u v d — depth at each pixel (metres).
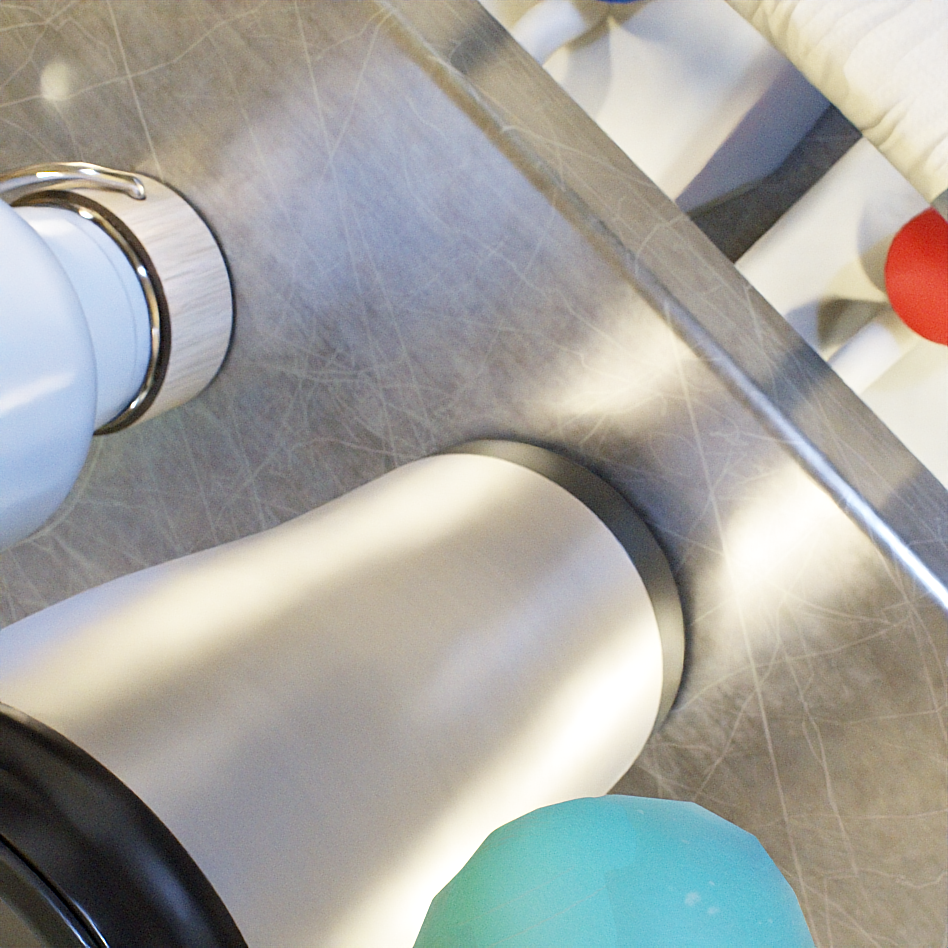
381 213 0.357
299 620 0.264
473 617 0.291
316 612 0.268
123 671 0.241
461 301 0.354
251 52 0.360
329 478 0.380
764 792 0.354
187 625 0.254
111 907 0.207
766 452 0.334
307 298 0.370
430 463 0.341
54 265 0.323
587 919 0.109
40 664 0.240
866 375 0.730
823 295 0.767
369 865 0.243
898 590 0.330
